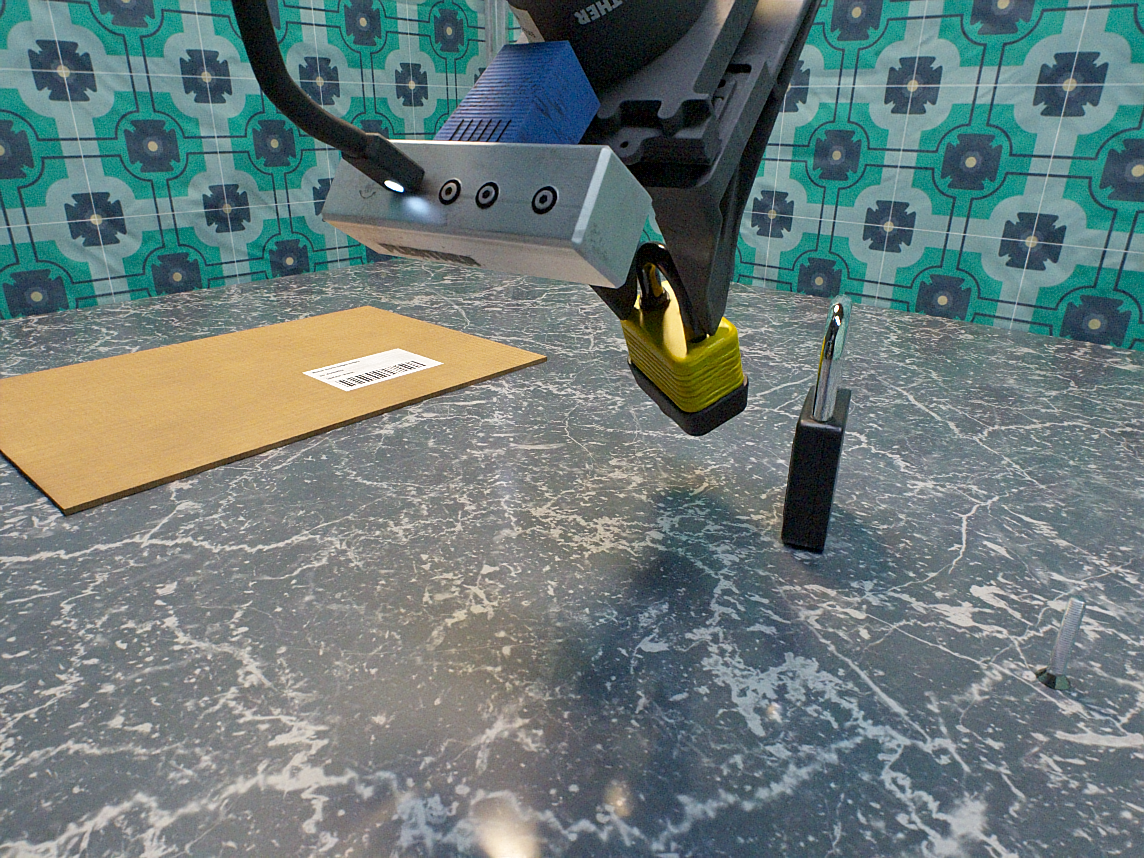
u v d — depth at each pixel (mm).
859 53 642
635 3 204
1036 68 565
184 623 257
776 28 237
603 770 202
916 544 311
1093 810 193
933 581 286
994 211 609
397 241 212
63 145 606
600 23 207
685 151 211
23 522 317
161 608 264
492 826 186
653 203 228
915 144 633
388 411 436
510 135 189
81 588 274
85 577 281
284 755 205
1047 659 246
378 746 209
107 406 430
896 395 475
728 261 281
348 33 758
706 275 252
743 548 306
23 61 573
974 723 220
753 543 310
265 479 356
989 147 599
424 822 187
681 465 377
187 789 195
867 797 196
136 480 346
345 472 364
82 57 600
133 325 598
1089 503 346
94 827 184
